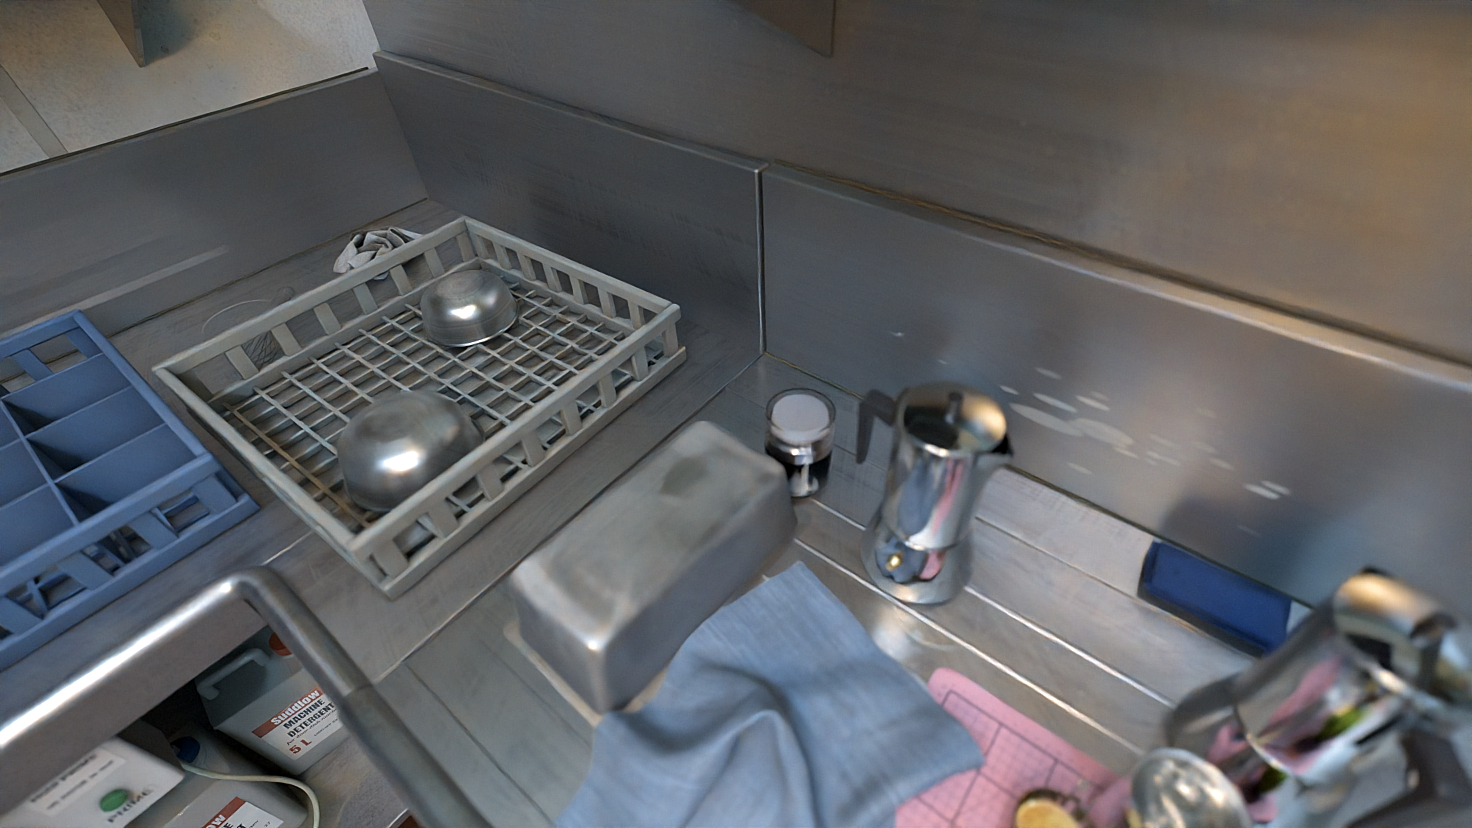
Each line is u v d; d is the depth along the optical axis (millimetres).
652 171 913
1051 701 611
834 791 543
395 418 797
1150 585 674
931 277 726
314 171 1222
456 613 698
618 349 853
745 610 684
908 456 568
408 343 1043
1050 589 694
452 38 1088
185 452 831
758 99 776
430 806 552
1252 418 596
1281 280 550
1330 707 434
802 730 577
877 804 513
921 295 748
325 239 1286
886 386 868
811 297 861
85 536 674
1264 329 549
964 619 673
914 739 553
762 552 721
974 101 623
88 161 982
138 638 666
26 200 948
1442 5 412
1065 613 674
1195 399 619
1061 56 557
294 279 1194
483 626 685
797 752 520
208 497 755
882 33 641
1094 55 542
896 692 599
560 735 604
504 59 1034
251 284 1186
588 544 635
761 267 892
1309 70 467
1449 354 509
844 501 787
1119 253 619
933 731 555
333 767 1229
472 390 939
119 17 918
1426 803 381
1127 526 743
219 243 1152
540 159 1067
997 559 722
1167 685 618
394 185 1347
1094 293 621
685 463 706
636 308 971
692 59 803
